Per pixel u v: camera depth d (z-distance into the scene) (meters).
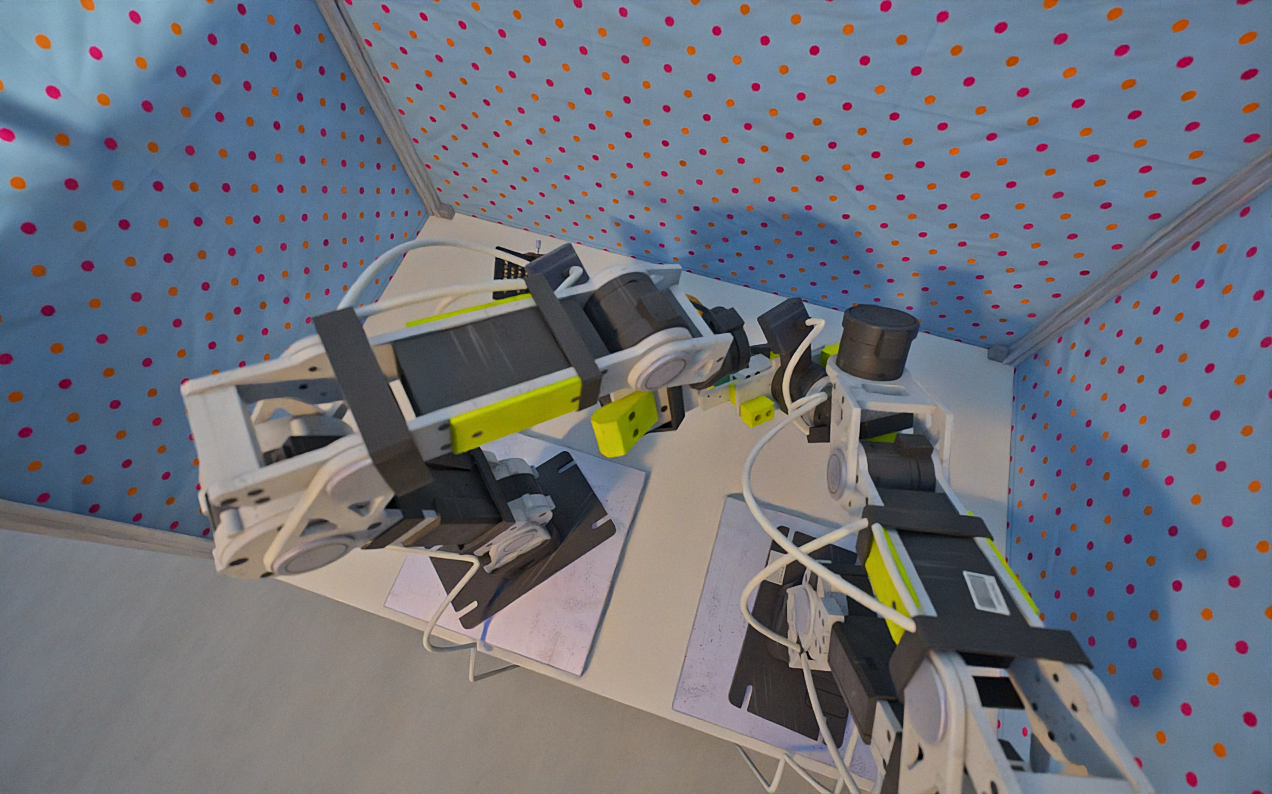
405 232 0.840
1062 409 0.646
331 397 0.304
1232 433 0.430
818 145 0.576
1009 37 0.435
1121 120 0.465
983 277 0.671
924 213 0.612
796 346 0.518
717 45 0.513
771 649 0.586
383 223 0.786
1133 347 0.561
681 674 0.608
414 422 0.271
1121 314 0.592
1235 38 0.393
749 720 0.589
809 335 0.477
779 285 0.806
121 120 0.445
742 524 0.674
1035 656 0.266
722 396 0.574
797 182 0.627
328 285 0.716
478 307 0.320
